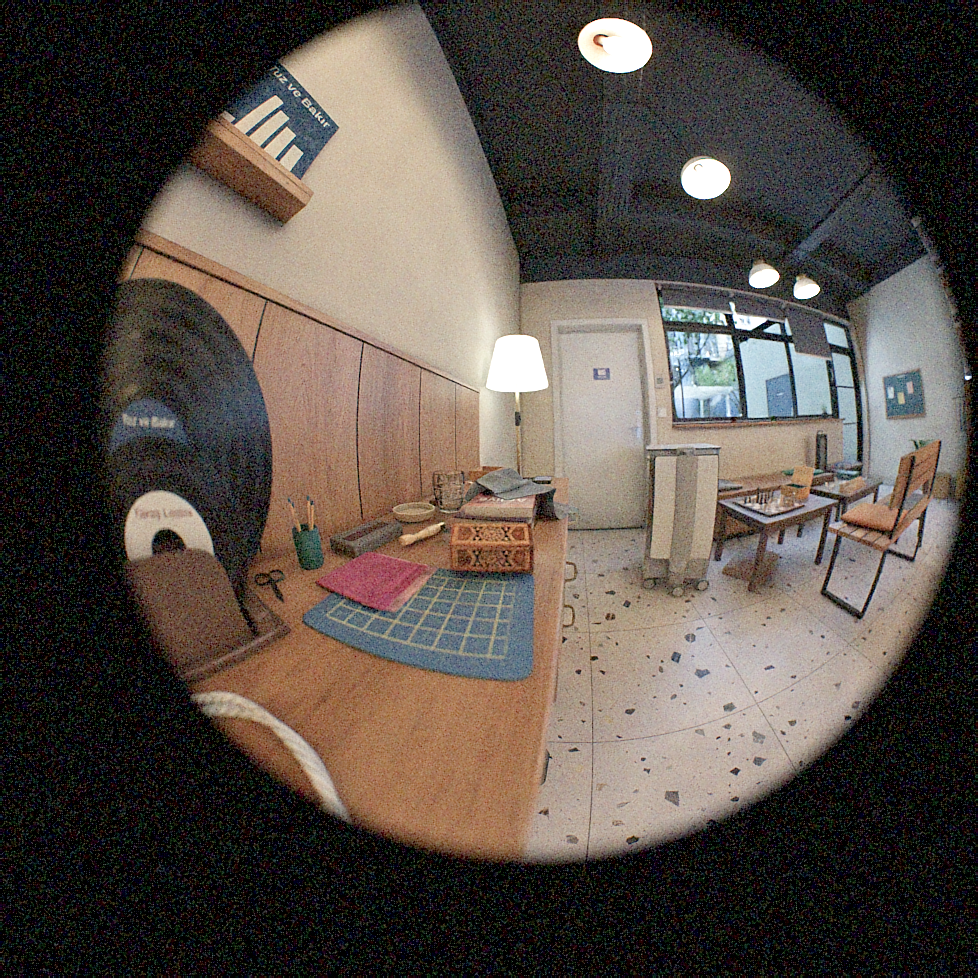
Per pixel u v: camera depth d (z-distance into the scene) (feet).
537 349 4.333
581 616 3.507
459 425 3.248
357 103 0.607
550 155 4.436
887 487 3.340
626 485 7.659
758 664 1.398
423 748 0.182
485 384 4.549
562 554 1.187
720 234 5.431
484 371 4.498
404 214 1.819
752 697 0.964
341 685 0.275
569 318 7.680
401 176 1.586
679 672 1.868
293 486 0.950
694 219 5.248
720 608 2.872
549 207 5.946
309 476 1.071
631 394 7.778
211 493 0.288
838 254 3.897
